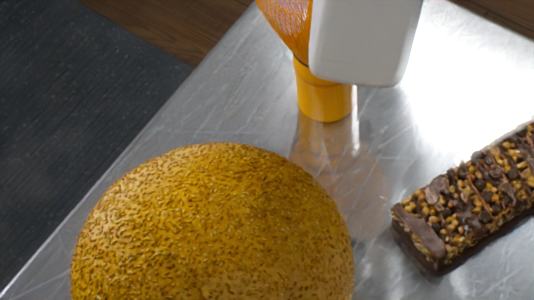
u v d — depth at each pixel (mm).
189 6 1819
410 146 605
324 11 427
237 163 532
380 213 586
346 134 611
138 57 1770
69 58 1776
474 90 620
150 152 612
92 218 536
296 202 521
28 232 1626
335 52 438
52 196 1654
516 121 609
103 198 543
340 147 607
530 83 620
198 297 494
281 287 500
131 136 1696
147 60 1766
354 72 444
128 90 1739
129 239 512
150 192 525
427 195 572
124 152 614
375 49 435
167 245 504
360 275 569
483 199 571
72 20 1813
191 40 1785
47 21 1815
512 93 618
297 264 505
